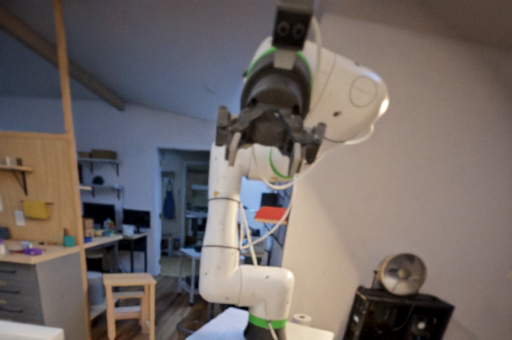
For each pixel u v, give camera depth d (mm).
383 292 1807
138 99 3868
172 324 3152
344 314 1957
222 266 884
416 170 1612
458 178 1598
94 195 4684
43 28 2367
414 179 1628
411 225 1712
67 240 2218
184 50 2175
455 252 1729
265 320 931
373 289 1845
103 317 3192
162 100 3648
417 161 1597
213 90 2870
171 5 1664
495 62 1410
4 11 2159
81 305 2451
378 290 1844
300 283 1925
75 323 2394
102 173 4545
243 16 1611
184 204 6461
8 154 2147
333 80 446
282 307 917
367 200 1698
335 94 454
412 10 1291
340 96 455
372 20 1405
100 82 3500
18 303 1993
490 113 1481
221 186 871
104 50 2522
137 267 5016
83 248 2379
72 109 4284
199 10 1649
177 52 2234
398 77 1483
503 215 1629
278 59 355
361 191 1686
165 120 4163
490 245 1690
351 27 1438
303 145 318
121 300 3738
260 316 934
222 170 865
